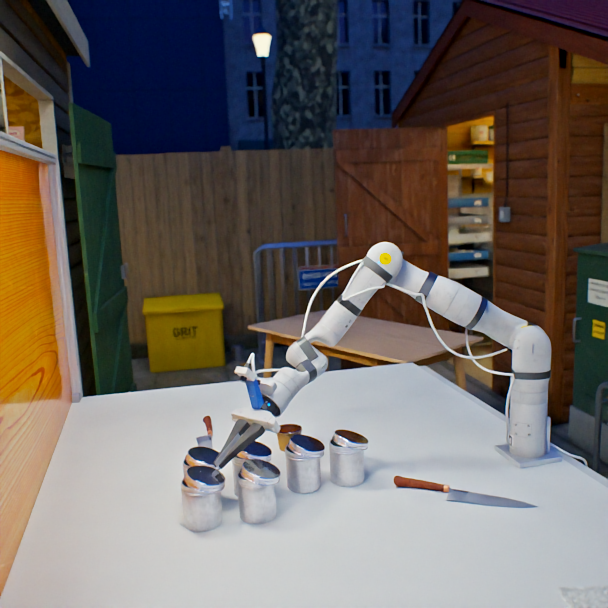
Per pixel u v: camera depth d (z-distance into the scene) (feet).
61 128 10.741
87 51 11.960
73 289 10.810
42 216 6.435
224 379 17.493
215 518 4.478
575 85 12.061
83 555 4.197
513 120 13.624
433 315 17.995
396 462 5.444
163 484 5.211
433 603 3.566
